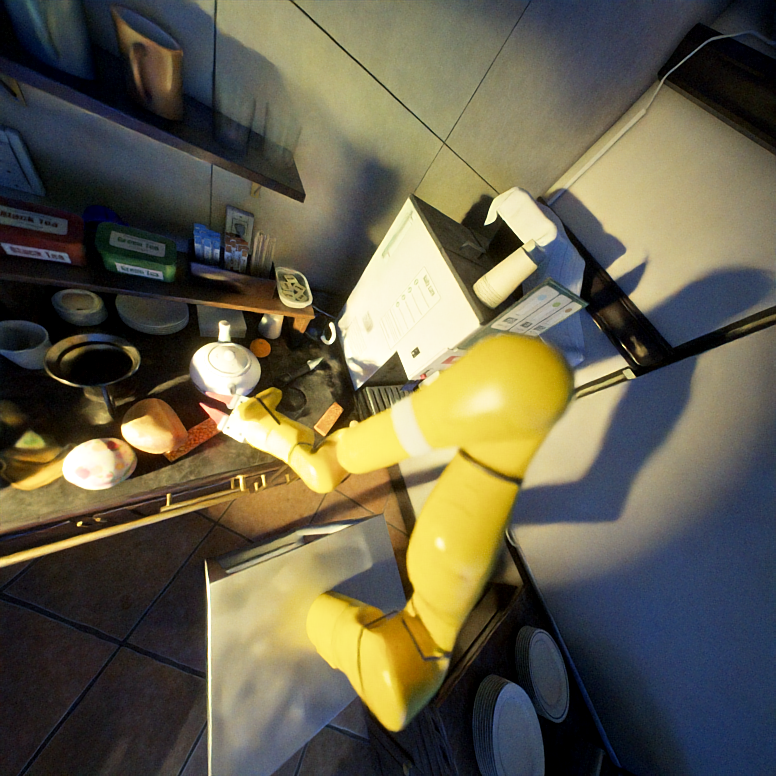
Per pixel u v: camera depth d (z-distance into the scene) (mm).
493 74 636
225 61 488
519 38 592
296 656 486
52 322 547
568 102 749
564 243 694
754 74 614
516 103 708
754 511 661
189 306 734
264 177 523
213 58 481
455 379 211
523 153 845
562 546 1017
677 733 788
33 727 778
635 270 829
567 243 706
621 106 810
